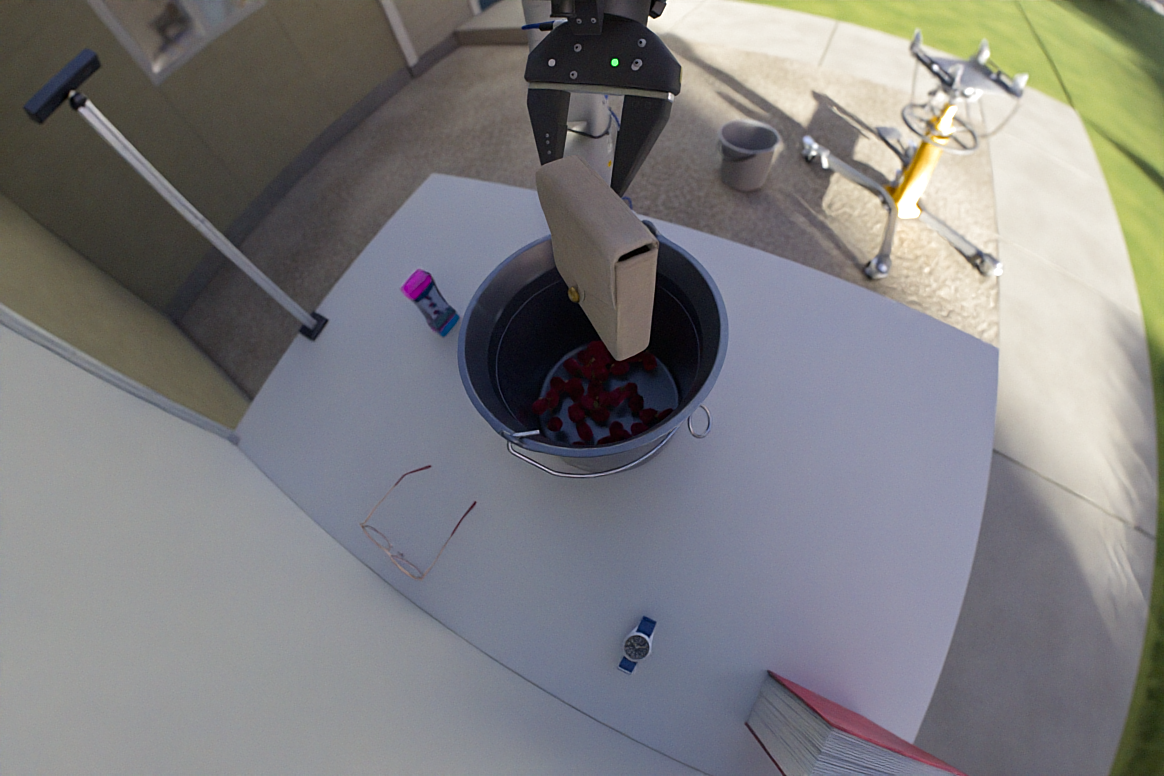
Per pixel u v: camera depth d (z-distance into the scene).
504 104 2.511
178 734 0.140
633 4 0.230
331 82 2.463
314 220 2.343
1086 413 1.153
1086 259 1.410
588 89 0.282
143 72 1.402
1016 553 1.046
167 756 0.124
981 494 0.523
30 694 0.089
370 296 0.881
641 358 0.681
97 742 0.100
